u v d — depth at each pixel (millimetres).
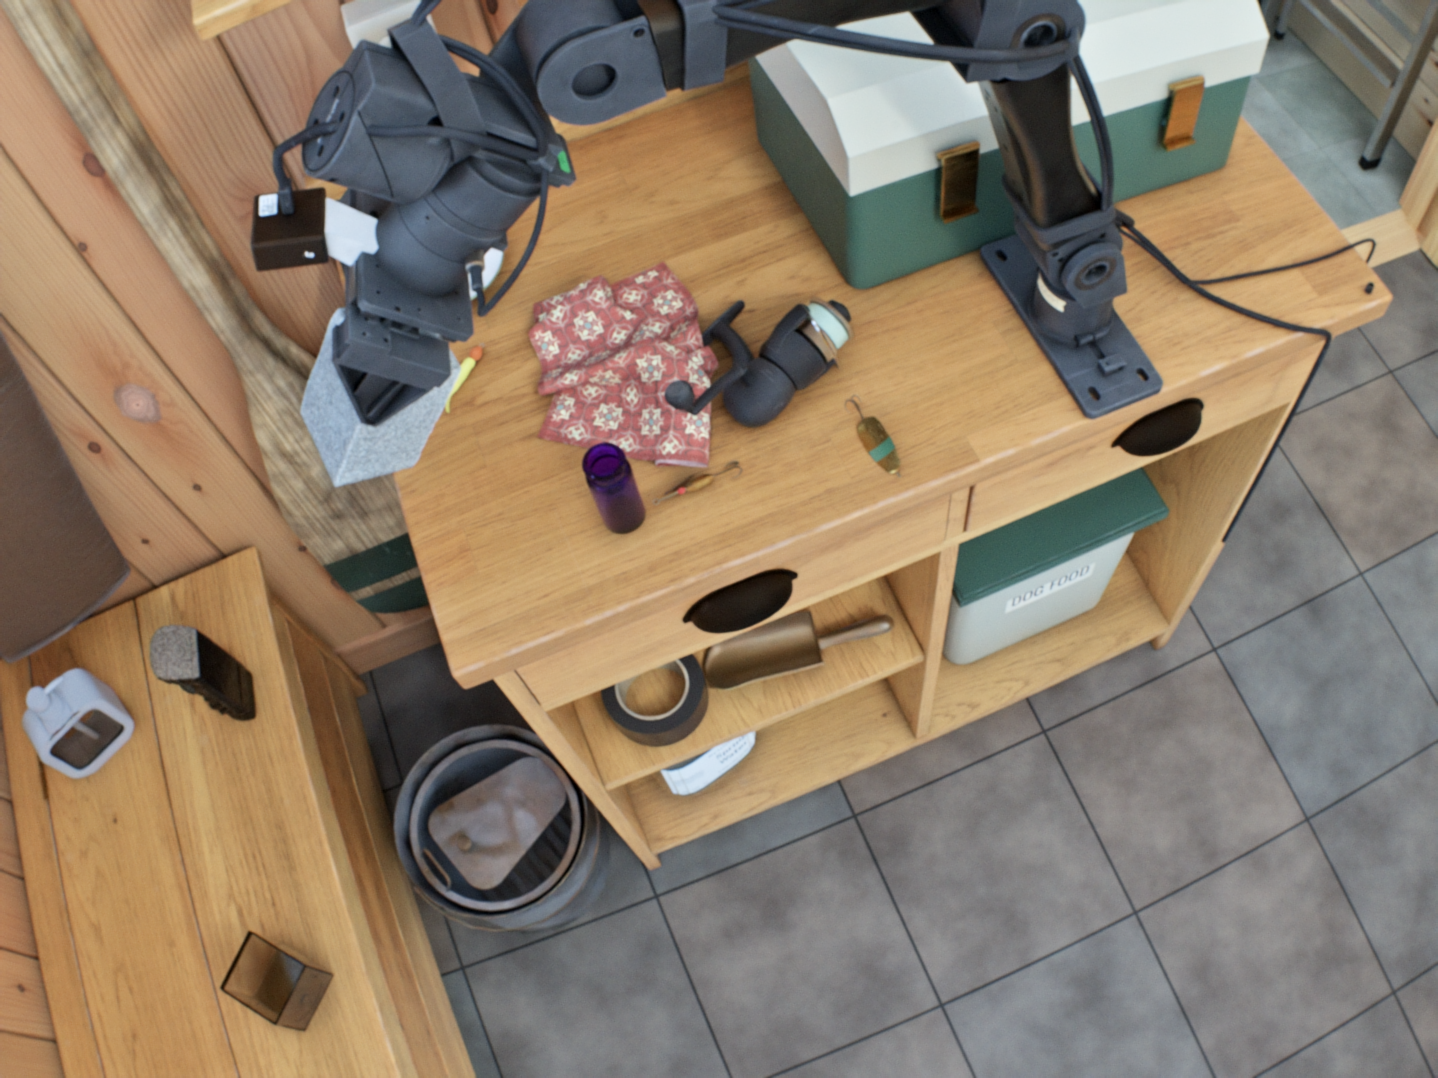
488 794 1550
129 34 845
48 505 1143
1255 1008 1515
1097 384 937
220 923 1252
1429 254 2045
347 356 643
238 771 1336
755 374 936
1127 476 1461
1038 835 1670
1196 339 961
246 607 1434
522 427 982
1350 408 1932
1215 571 1824
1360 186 2159
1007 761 1725
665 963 1639
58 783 1346
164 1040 1191
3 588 1171
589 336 996
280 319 1200
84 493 1201
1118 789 1687
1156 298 983
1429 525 1817
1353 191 2154
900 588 1372
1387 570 1791
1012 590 1486
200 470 1342
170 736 1363
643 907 1679
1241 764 1680
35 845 1310
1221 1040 1501
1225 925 1576
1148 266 1000
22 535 1140
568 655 993
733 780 1652
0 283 987
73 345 1096
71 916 1265
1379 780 1640
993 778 1716
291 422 1200
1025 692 1667
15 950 1224
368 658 1850
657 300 1026
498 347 1022
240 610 1433
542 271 1056
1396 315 2012
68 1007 1213
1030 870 1648
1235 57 905
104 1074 1177
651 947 1651
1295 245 999
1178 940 1576
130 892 1275
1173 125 941
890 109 857
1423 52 1886
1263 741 1692
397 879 1596
